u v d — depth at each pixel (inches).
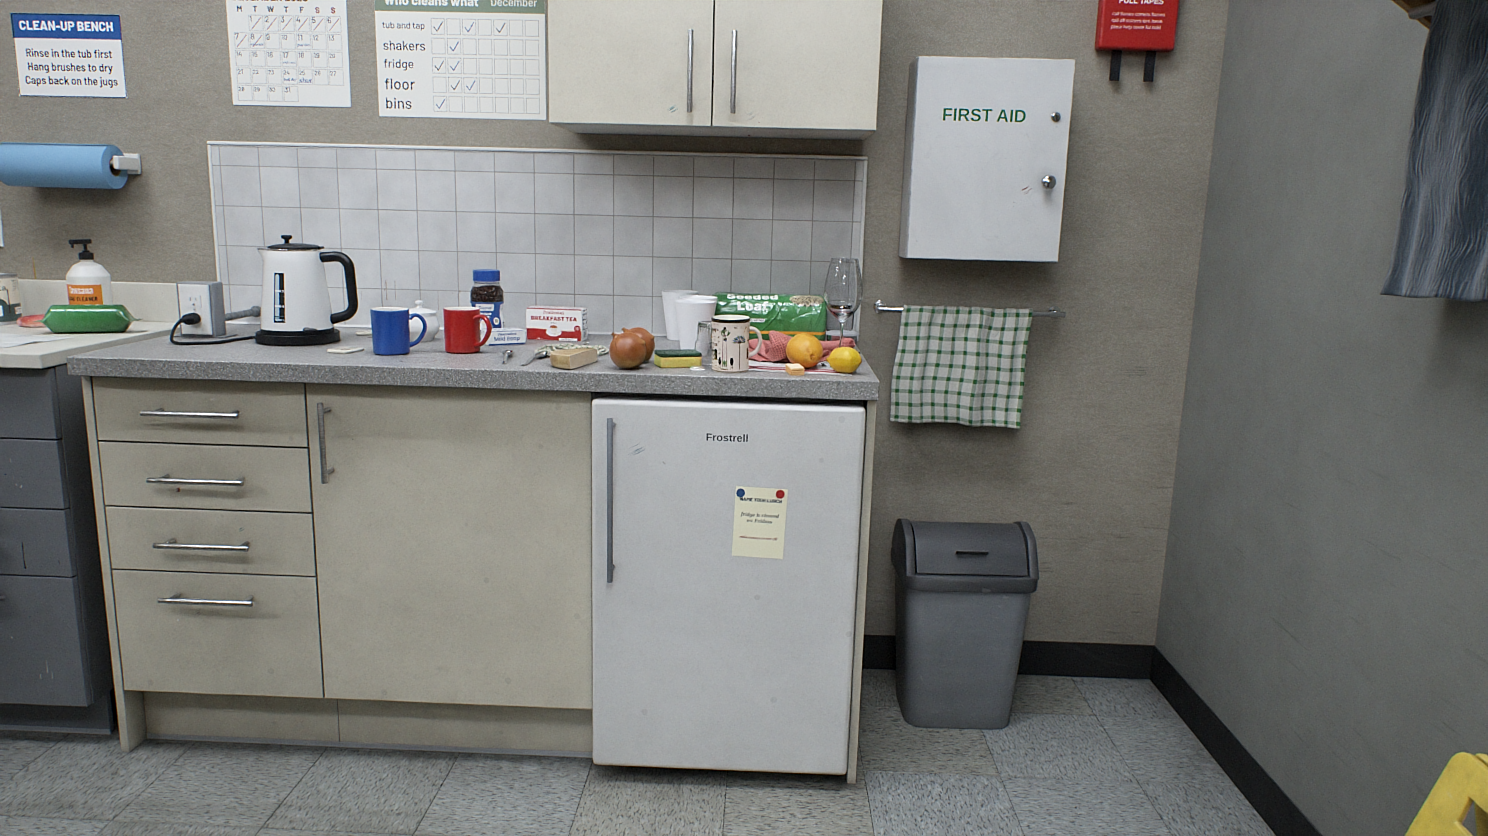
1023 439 104.35
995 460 104.89
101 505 84.93
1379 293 70.38
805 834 80.36
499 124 99.84
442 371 80.00
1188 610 100.07
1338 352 75.22
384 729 91.00
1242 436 89.94
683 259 101.51
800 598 82.76
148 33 99.25
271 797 83.40
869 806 84.48
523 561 84.62
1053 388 103.18
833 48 86.12
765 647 83.73
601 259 101.80
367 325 103.95
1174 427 103.55
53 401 83.83
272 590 85.93
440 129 100.13
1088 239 100.10
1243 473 89.53
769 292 101.88
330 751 90.63
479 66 98.76
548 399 81.77
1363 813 70.26
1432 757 63.29
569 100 87.72
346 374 80.32
